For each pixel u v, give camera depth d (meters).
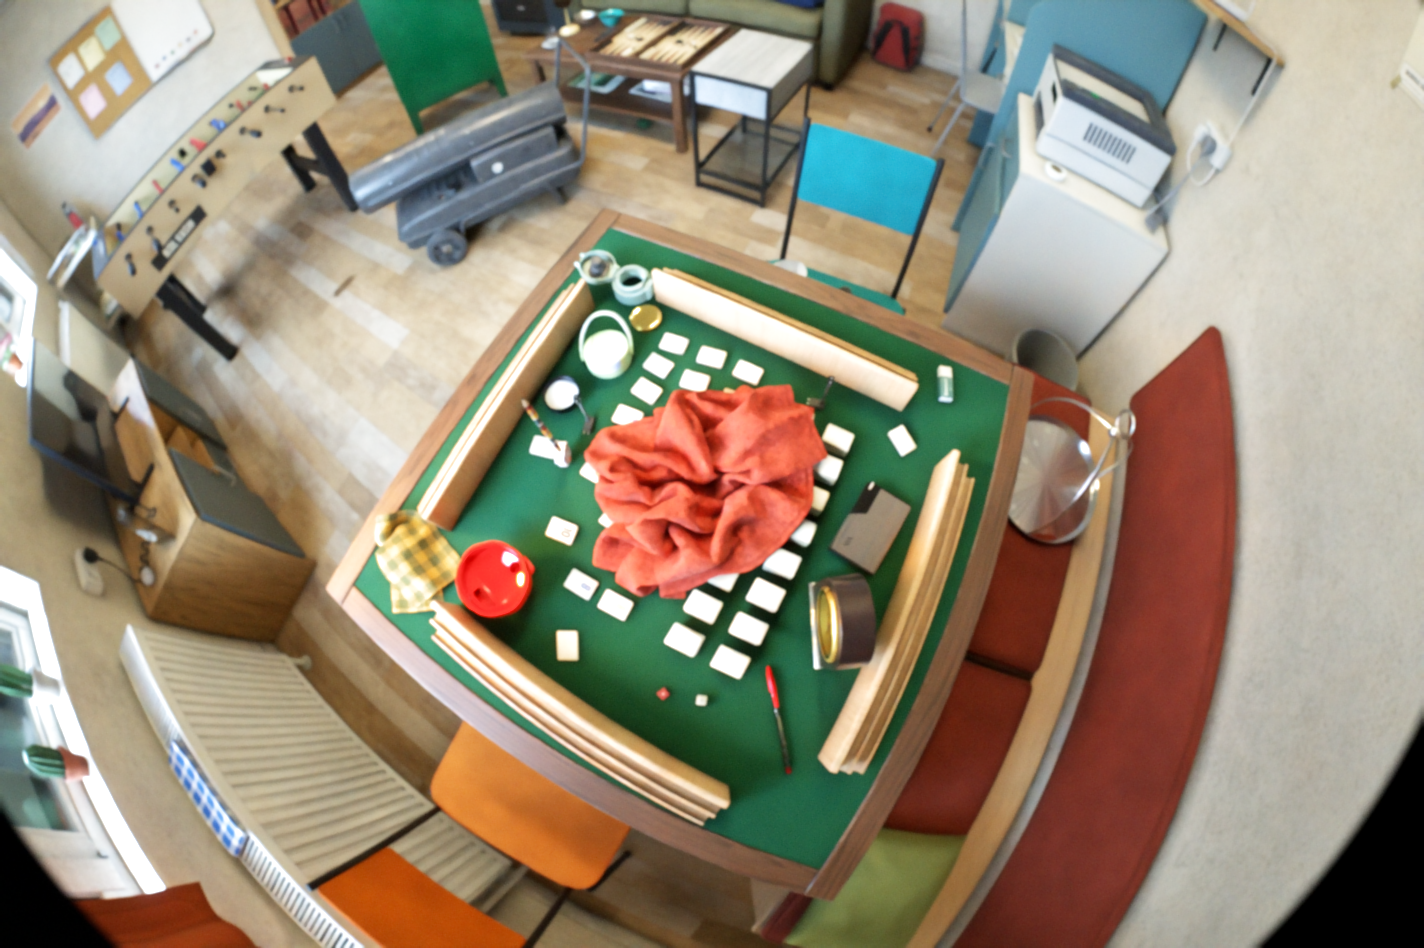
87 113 1.283
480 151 1.766
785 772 0.469
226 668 0.719
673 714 0.519
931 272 1.792
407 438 1.554
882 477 0.663
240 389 1.706
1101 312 1.196
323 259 2.075
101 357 1.294
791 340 0.724
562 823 0.634
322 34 2.642
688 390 0.714
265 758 0.560
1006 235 1.226
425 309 1.841
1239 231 0.602
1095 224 1.015
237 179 1.519
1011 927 0.300
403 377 1.682
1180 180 0.884
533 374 0.734
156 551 0.776
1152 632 0.506
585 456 0.689
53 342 1.010
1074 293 1.216
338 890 0.305
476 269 1.928
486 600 0.571
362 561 0.624
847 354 0.685
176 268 2.289
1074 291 1.211
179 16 1.621
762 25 2.269
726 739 0.499
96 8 0.956
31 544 0.380
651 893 0.807
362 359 1.738
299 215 2.314
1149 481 0.707
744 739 0.497
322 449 1.541
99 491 0.839
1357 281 0.245
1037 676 0.724
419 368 1.698
